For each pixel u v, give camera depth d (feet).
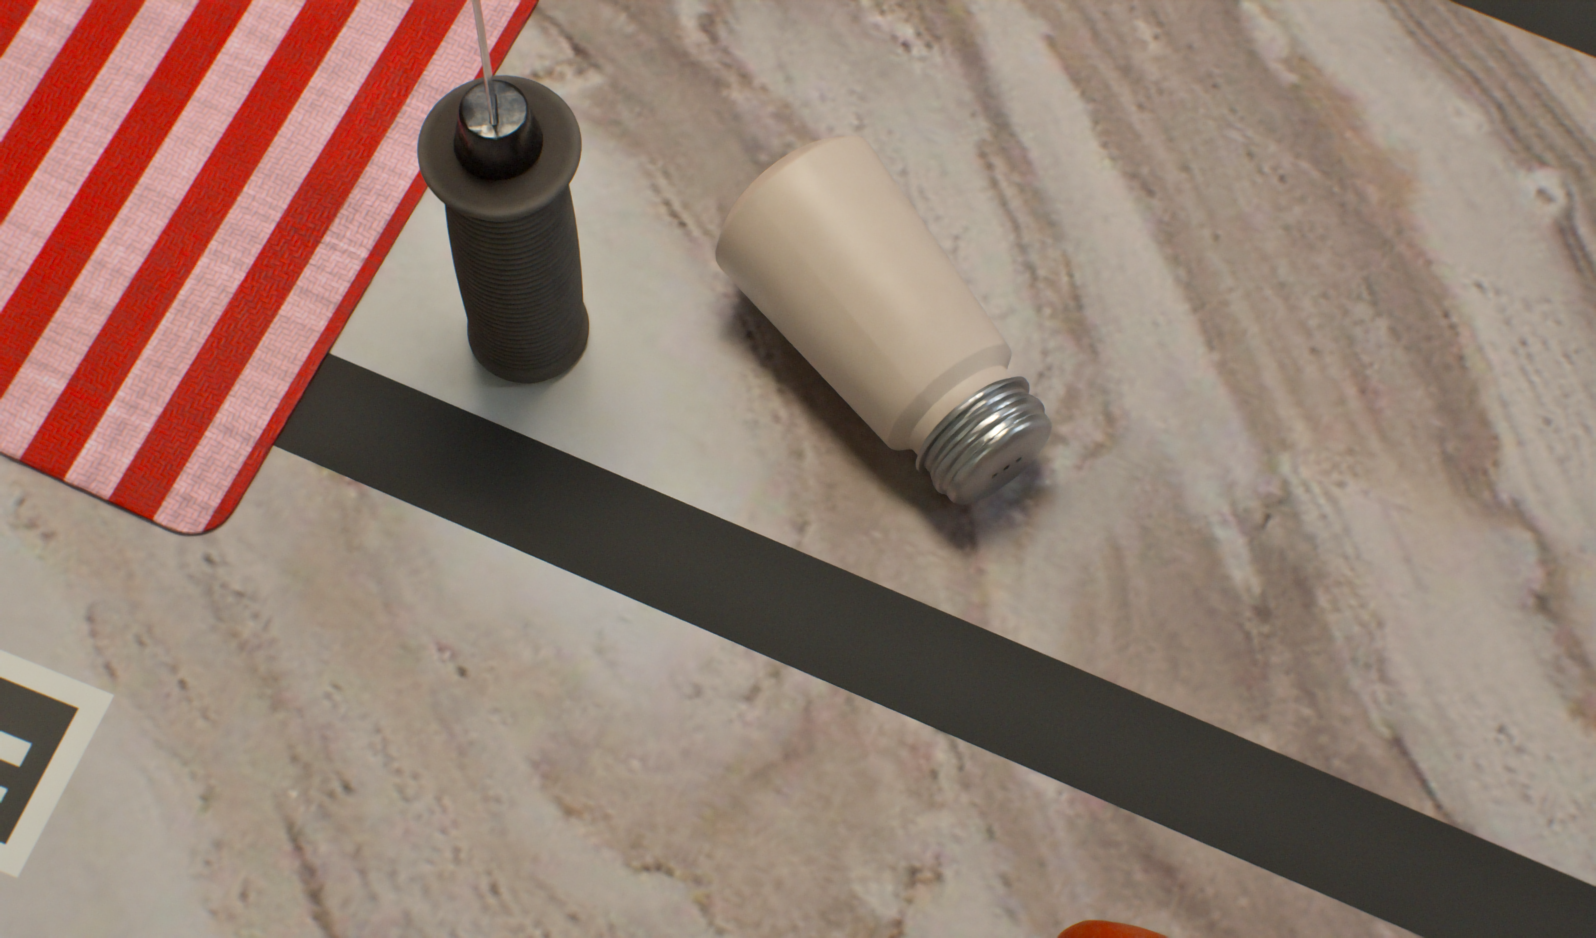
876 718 4.005
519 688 4.025
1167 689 4.012
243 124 4.299
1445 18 4.334
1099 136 4.280
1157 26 4.336
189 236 4.243
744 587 4.067
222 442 4.140
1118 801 3.962
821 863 3.941
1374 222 4.230
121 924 3.928
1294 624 4.039
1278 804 3.958
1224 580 4.061
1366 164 4.260
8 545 4.102
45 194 4.267
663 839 3.955
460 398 4.163
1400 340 4.171
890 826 3.956
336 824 3.968
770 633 4.045
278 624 4.060
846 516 4.098
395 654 4.044
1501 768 3.970
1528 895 3.913
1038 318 4.190
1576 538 4.073
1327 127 4.280
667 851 3.950
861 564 4.076
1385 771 3.971
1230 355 4.168
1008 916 3.915
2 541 4.104
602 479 4.121
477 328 4.107
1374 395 4.145
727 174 4.269
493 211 3.848
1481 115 4.282
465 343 4.190
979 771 3.979
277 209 4.254
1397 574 4.060
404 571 4.082
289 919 3.927
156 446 4.139
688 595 4.064
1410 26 4.331
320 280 4.218
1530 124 4.277
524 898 3.932
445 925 3.922
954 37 4.335
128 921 3.930
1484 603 4.045
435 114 3.894
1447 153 4.264
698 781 3.980
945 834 3.952
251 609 4.067
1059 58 4.322
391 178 4.268
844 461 4.125
